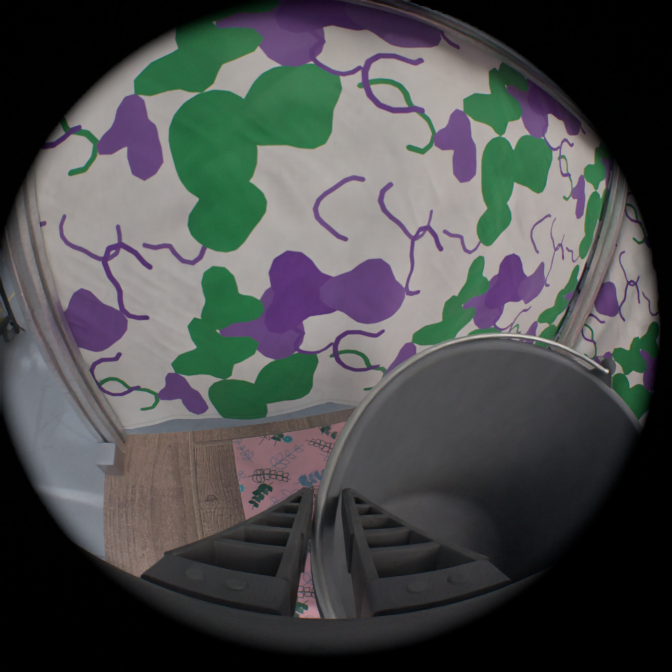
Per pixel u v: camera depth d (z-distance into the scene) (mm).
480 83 232
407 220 321
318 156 268
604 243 442
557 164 318
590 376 189
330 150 268
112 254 260
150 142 205
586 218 412
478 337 214
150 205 244
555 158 311
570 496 194
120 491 309
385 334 414
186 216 262
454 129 274
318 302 376
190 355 367
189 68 169
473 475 311
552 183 338
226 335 355
